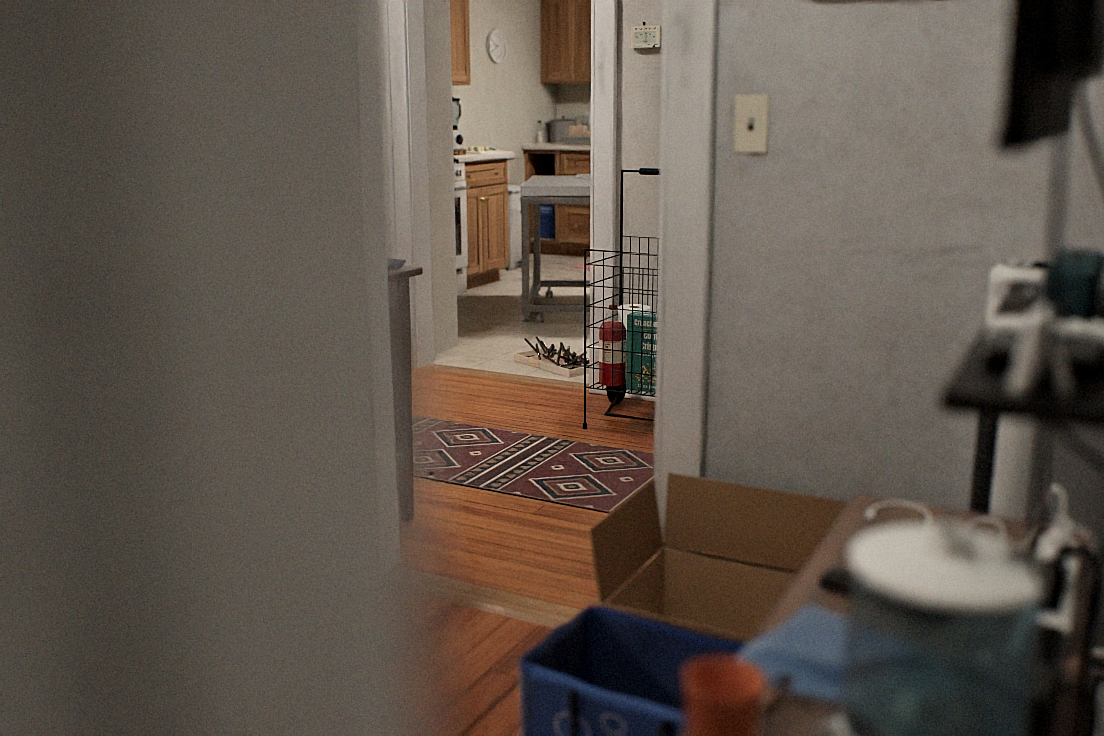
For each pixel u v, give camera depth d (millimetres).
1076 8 831
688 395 2281
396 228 194
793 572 2272
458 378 4970
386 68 186
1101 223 1855
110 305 132
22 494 128
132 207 133
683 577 2315
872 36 1969
